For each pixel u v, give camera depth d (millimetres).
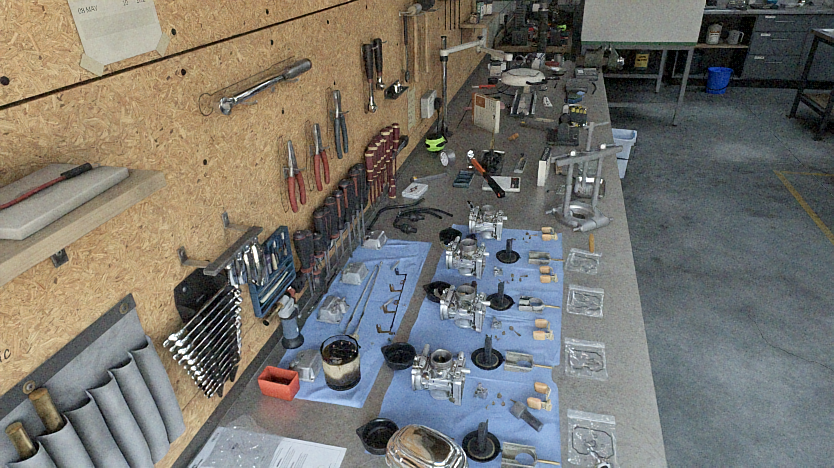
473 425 1052
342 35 1438
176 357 881
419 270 1548
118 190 574
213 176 954
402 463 889
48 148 639
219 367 1024
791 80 6390
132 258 787
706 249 3300
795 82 6432
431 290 1451
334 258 1580
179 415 868
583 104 2987
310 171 1328
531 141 2482
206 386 964
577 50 6448
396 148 1921
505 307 1371
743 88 6545
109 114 721
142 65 778
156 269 838
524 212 1852
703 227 3543
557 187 2025
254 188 1089
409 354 1233
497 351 1222
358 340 1286
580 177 2054
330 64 1382
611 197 1934
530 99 3026
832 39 4715
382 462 985
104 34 698
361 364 1211
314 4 1264
